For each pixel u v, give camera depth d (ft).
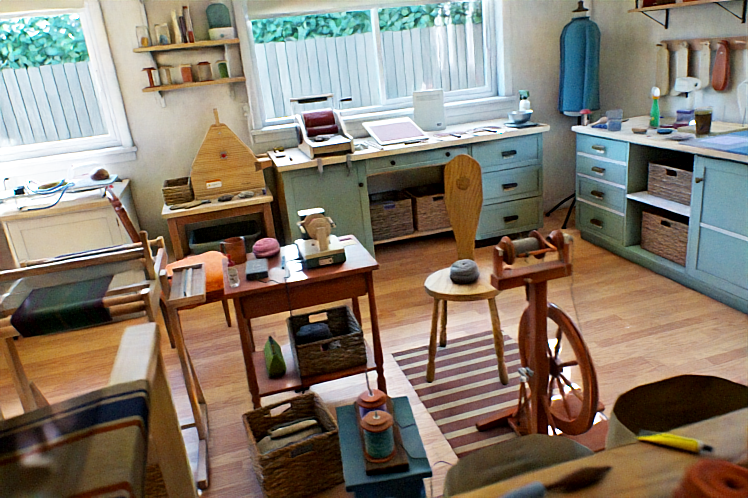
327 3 12.745
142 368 4.090
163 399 4.954
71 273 6.255
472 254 8.539
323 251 7.235
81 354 10.299
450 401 7.835
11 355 6.421
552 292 10.775
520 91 13.206
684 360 8.221
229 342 10.165
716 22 10.970
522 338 6.926
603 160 11.850
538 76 14.454
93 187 10.592
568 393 7.370
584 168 12.514
